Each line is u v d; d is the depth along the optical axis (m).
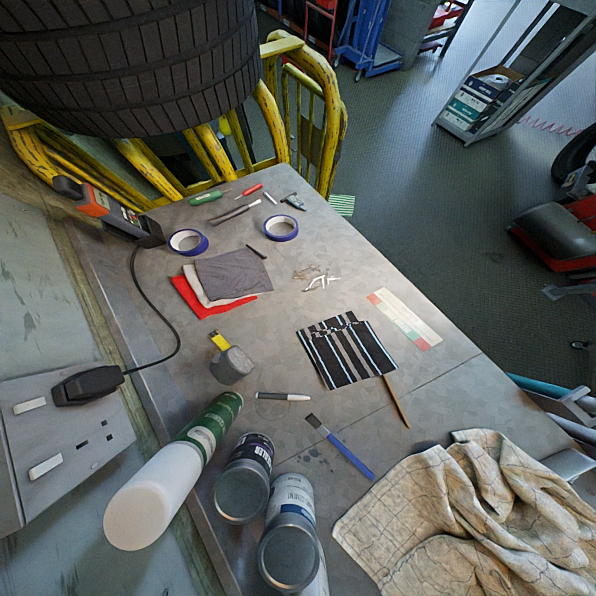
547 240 1.109
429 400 0.330
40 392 0.170
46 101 0.306
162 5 0.237
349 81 2.040
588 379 1.108
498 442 0.301
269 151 1.744
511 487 0.267
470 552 0.241
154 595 0.171
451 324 0.370
